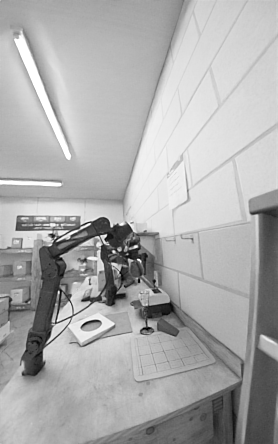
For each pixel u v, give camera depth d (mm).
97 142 1658
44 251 440
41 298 427
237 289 396
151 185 1238
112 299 920
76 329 606
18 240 2683
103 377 382
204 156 537
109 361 445
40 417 267
